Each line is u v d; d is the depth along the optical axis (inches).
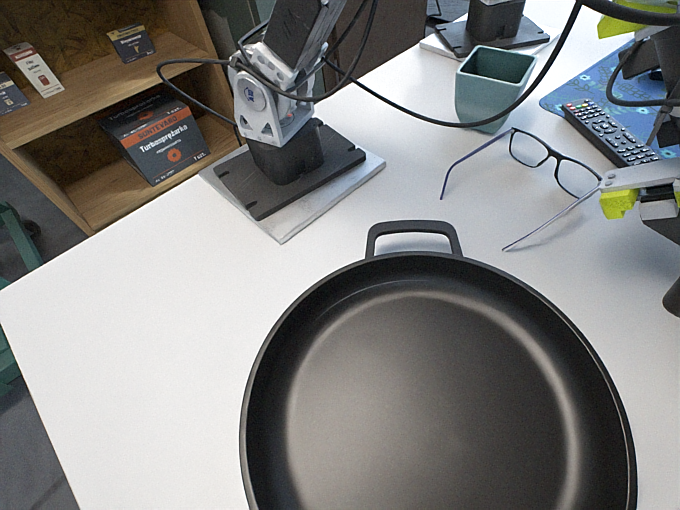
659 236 16.25
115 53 58.17
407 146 21.23
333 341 14.09
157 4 58.60
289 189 18.61
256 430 11.53
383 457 11.63
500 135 18.73
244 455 10.53
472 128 21.57
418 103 23.76
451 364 13.24
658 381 12.66
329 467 11.58
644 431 11.79
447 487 11.04
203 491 11.68
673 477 11.02
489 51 20.43
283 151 17.36
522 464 11.25
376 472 11.40
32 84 49.63
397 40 73.98
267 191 18.64
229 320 15.28
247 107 15.95
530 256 16.10
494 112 19.62
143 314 15.75
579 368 12.06
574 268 15.58
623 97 22.47
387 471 11.40
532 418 12.00
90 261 17.75
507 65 20.44
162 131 58.36
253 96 15.17
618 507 9.43
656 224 12.28
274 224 17.73
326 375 13.33
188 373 14.04
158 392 13.68
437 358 13.41
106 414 13.34
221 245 17.76
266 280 16.35
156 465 12.22
